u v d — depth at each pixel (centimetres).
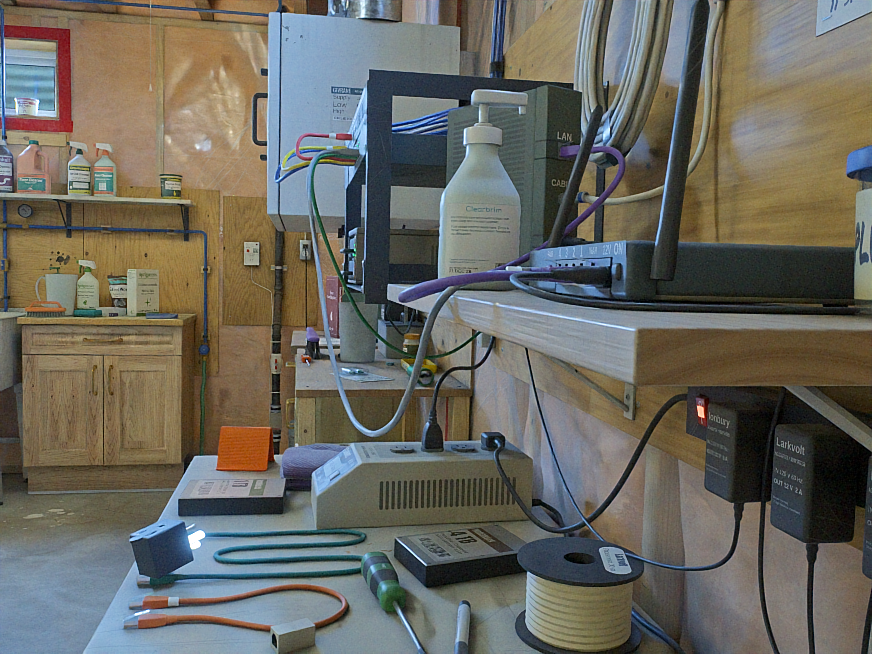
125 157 410.8
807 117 59.9
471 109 84.1
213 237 420.1
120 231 411.8
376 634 76.1
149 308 393.8
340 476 107.2
